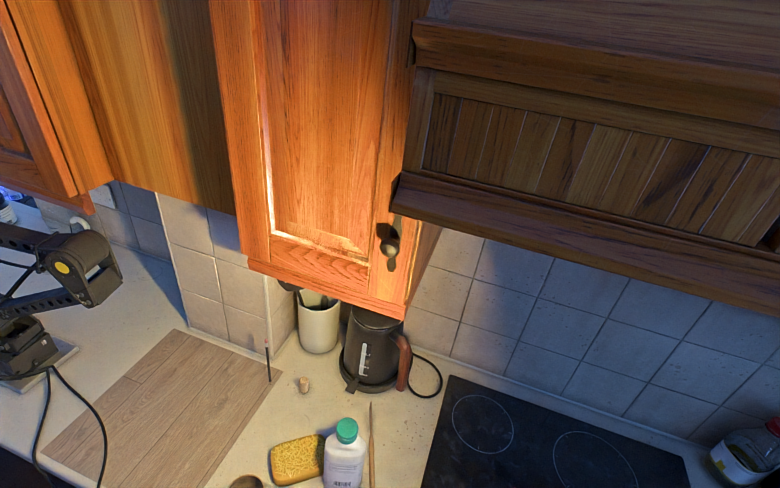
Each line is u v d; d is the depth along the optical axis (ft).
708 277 0.955
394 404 3.311
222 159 2.443
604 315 2.945
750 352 2.708
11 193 5.560
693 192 0.924
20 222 4.808
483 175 1.076
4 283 3.987
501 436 3.151
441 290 3.354
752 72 0.707
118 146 2.701
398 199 1.132
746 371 2.790
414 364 3.660
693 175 0.907
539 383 3.518
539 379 3.493
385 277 2.040
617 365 3.135
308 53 1.577
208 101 2.255
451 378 3.551
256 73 1.697
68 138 2.520
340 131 1.706
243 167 1.986
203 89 2.225
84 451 2.784
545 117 0.949
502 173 1.055
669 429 3.287
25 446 2.777
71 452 2.771
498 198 1.072
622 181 0.964
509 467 2.959
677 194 0.937
